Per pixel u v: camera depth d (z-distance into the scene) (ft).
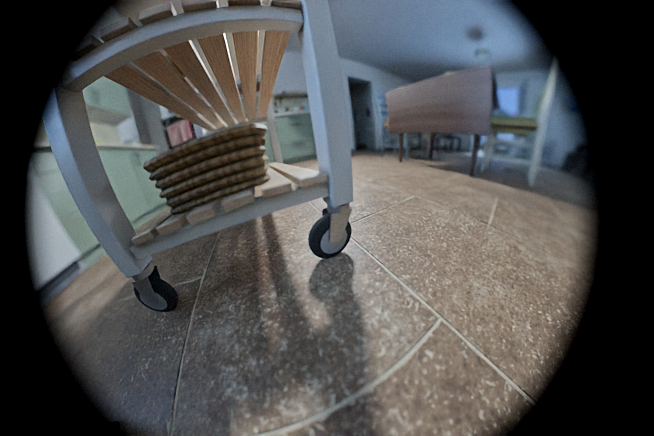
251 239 1.335
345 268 0.858
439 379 0.230
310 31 0.350
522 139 4.395
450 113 1.952
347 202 0.776
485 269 0.506
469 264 0.588
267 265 0.983
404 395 0.233
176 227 0.460
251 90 1.039
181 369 0.322
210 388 0.284
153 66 0.290
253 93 1.115
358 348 0.434
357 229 1.218
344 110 0.566
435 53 4.962
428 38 3.863
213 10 0.193
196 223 0.519
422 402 0.192
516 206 0.859
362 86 12.354
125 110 2.381
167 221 0.464
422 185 1.971
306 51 0.434
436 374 0.249
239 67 0.643
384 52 6.259
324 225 0.813
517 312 0.234
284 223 1.534
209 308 0.656
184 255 1.199
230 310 0.654
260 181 0.652
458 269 0.596
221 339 0.494
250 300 0.719
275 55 0.622
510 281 0.361
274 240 1.267
